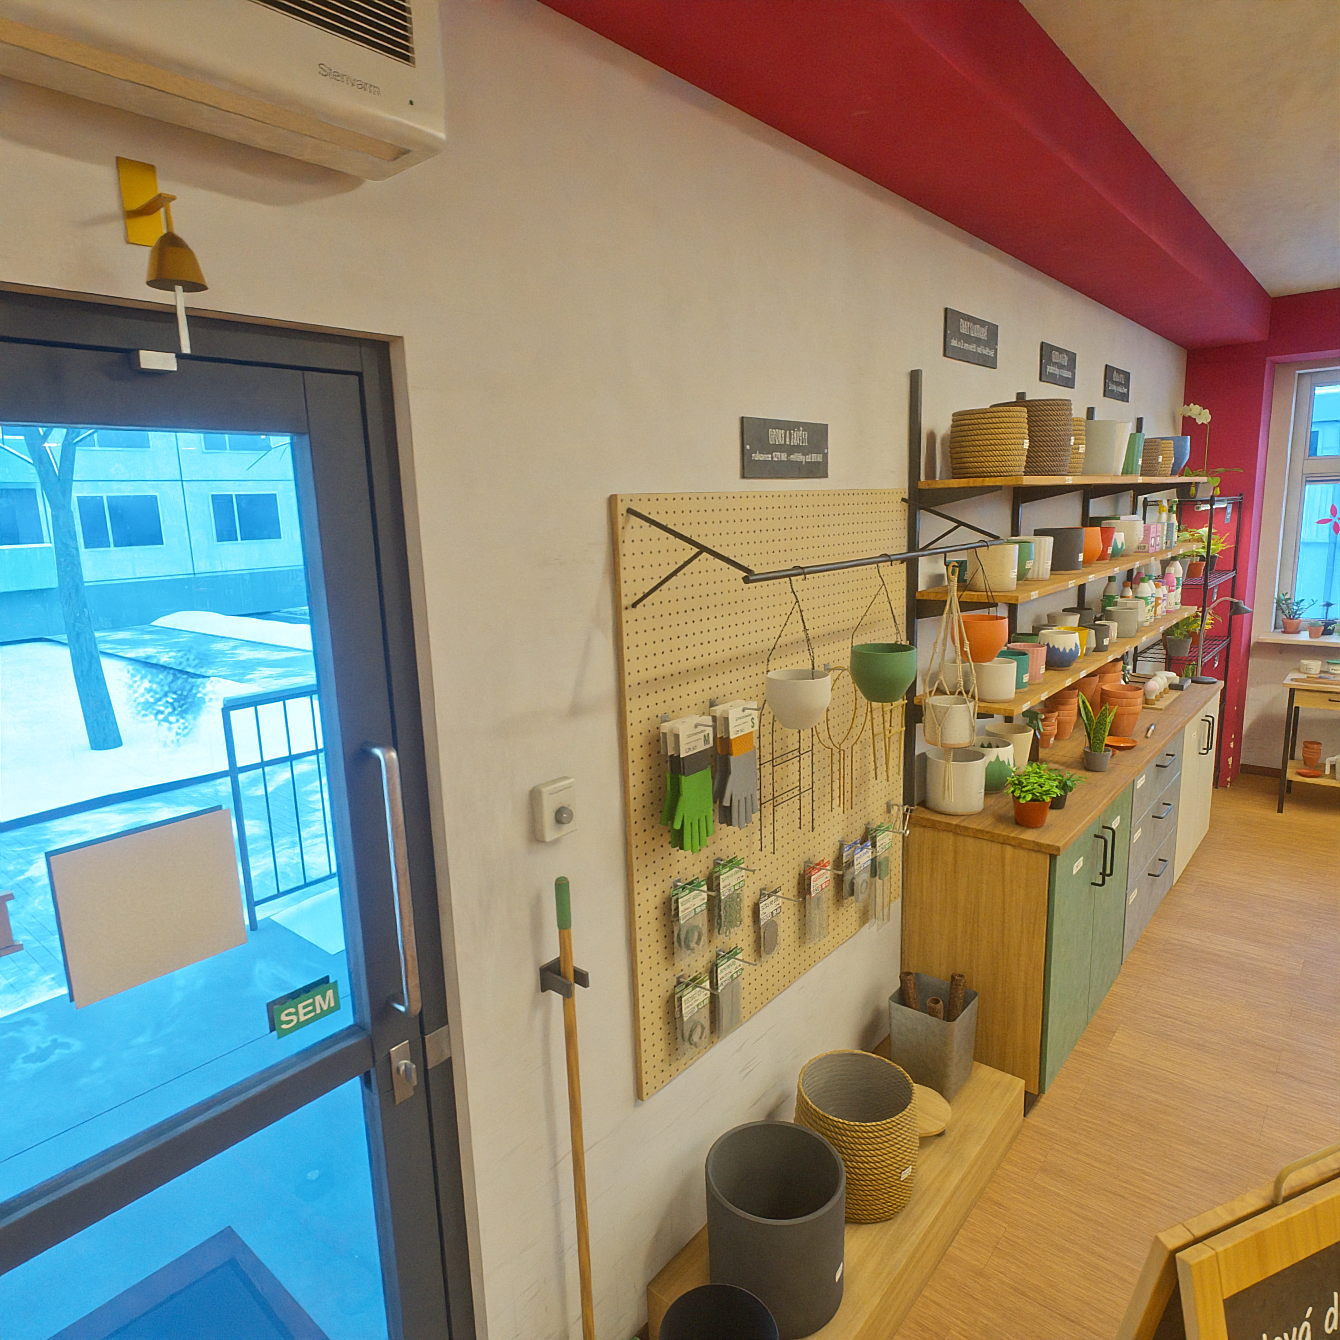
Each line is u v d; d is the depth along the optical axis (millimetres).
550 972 1586
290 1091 1288
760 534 1961
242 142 1044
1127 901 3202
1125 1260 2129
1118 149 2471
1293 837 4631
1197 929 3705
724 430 1862
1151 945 3589
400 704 1359
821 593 2188
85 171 955
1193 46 2069
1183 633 4890
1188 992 3247
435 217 1288
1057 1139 2533
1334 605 5277
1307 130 2586
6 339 958
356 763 1316
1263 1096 2682
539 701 1532
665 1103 1924
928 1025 2447
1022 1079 2556
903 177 2210
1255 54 2118
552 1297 1701
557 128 1445
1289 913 3816
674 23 1466
